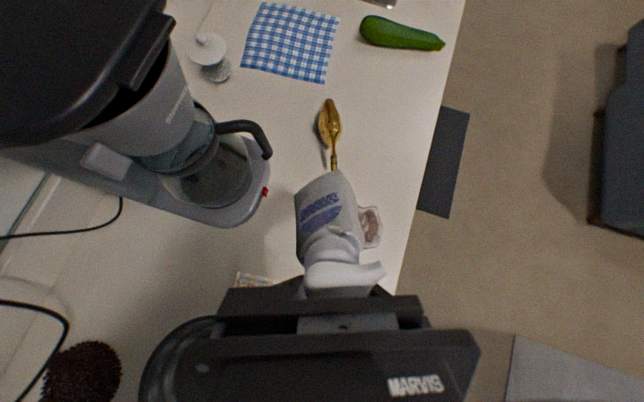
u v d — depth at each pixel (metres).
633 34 1.642
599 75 1.722
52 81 0.139
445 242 1.398
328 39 0.571
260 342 0.088
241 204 0.435
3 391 0.387
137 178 0.382
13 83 0.138
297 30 0.573
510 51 1.735
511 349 1.282
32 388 0.389
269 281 0.438
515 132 1.585
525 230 1.435
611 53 1.772
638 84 1.368
